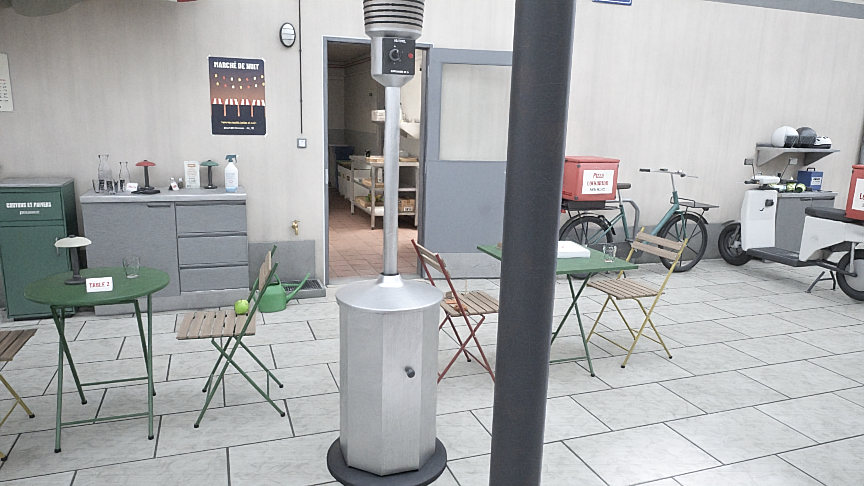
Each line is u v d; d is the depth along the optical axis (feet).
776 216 21.528
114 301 8.471
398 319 7.745
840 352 13.547
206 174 15.917
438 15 17.154
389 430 8.038
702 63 20.620
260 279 9.787
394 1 7.176
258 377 11.420
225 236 14.910
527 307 1.659
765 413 10.592
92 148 14.889
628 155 20.364
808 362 12.937
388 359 7.814
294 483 8.199
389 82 7.575
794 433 9.916
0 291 14.807
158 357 12.209
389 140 7.800
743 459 9.098
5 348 8.620
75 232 14.767
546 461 8.902
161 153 15.442
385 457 8.103
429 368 8.255
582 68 19.081
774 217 20.667
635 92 19.941
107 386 10.879
